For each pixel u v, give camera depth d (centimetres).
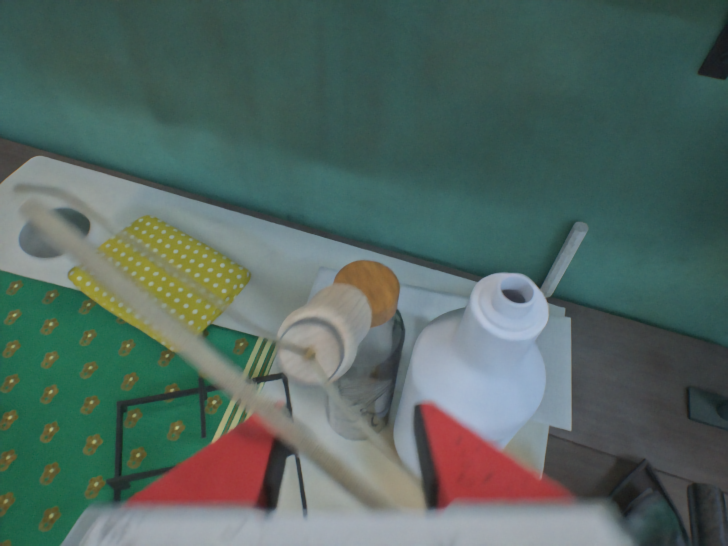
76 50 72.3
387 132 65.8
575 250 68.0
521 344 35.5
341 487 11.8
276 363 65.2
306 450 11.7
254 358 65.4
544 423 61.9
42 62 76.2
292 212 83.6
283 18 58.6
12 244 74.2
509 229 71.4
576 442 64.1
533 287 34.8
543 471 61.8
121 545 7.3
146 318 11.8
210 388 60.2
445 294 72.1
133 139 82.7
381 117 64.4
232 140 75.7
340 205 78.7
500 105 58.0
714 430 65.6
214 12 60.8
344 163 72.1
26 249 72.6
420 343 44.3
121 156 87.0
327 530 7.6
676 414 66.7
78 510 54.5
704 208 59.5
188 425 60.1
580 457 63.0
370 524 7.8
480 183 67.1
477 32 52.8
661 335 73.4
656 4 46.0
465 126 61.5
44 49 74.1
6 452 57.5
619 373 69.7
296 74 63.6
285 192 80.5
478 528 7.7
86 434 58.9
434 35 54.5
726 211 58.9
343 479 11.7
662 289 70.7
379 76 60.2
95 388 62.0
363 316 22.5
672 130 54.0
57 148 91.1
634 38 48.6
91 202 79.4
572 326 73.7
